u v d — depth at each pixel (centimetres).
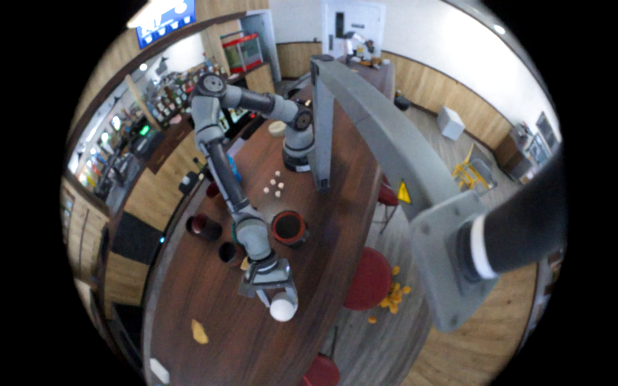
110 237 61.2
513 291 27.9
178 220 58.2
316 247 50.3
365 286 69.2
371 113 9.6
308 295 41.1
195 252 49.0
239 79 188.2
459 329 61.6
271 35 231.8
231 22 130.1
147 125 103.4
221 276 45.2
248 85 212.1
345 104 13.3
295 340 33.4
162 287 39.7
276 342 34.3
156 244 137.3
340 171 64.3
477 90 150.6
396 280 132.2
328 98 23.8
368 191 55.7
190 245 50.3
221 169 24.8
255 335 35.7
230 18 110.1
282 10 170.0
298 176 63.8
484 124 194.3
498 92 109.9
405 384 59.6
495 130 179.3
